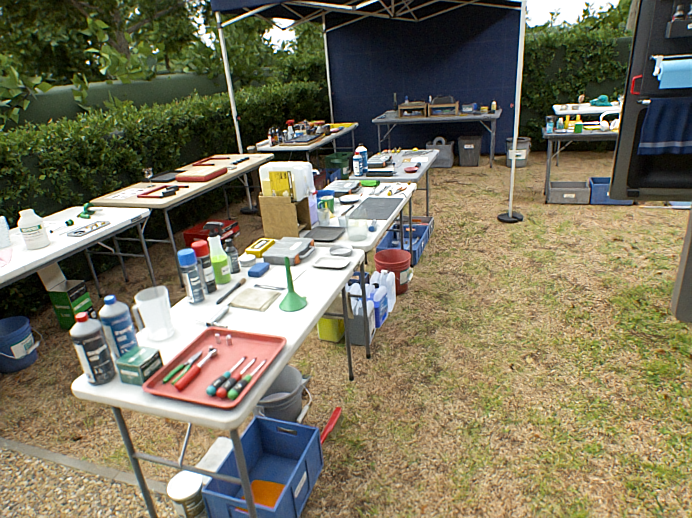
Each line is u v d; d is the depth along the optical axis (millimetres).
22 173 3382
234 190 6020
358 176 3587
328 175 6107
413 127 7531
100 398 1403
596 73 6572
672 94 2884
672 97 2891
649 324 2769
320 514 1798
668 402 2186
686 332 2638
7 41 43203
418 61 7108
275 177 2377
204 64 13399
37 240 2684
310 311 1757
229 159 4861
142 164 4475
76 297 3262
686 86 2688
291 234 2464
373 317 2870
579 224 4366
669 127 2879
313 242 2326
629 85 2945
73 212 3395
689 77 2667
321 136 5647
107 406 2501
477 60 6831
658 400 2207
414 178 3414
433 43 6939
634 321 2813
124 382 1437
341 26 7280
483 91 6967
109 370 1444
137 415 2414
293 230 2450
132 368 1394
